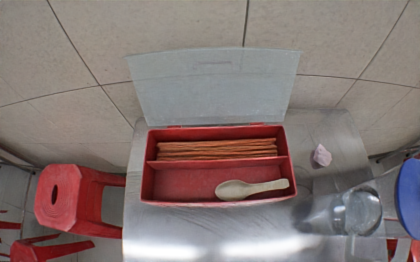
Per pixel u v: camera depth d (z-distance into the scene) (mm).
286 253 265
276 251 269
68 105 382
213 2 208
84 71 293
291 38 260
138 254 267
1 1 109
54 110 393
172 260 265
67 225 440
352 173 335
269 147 346
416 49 223
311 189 325
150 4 202
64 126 475
